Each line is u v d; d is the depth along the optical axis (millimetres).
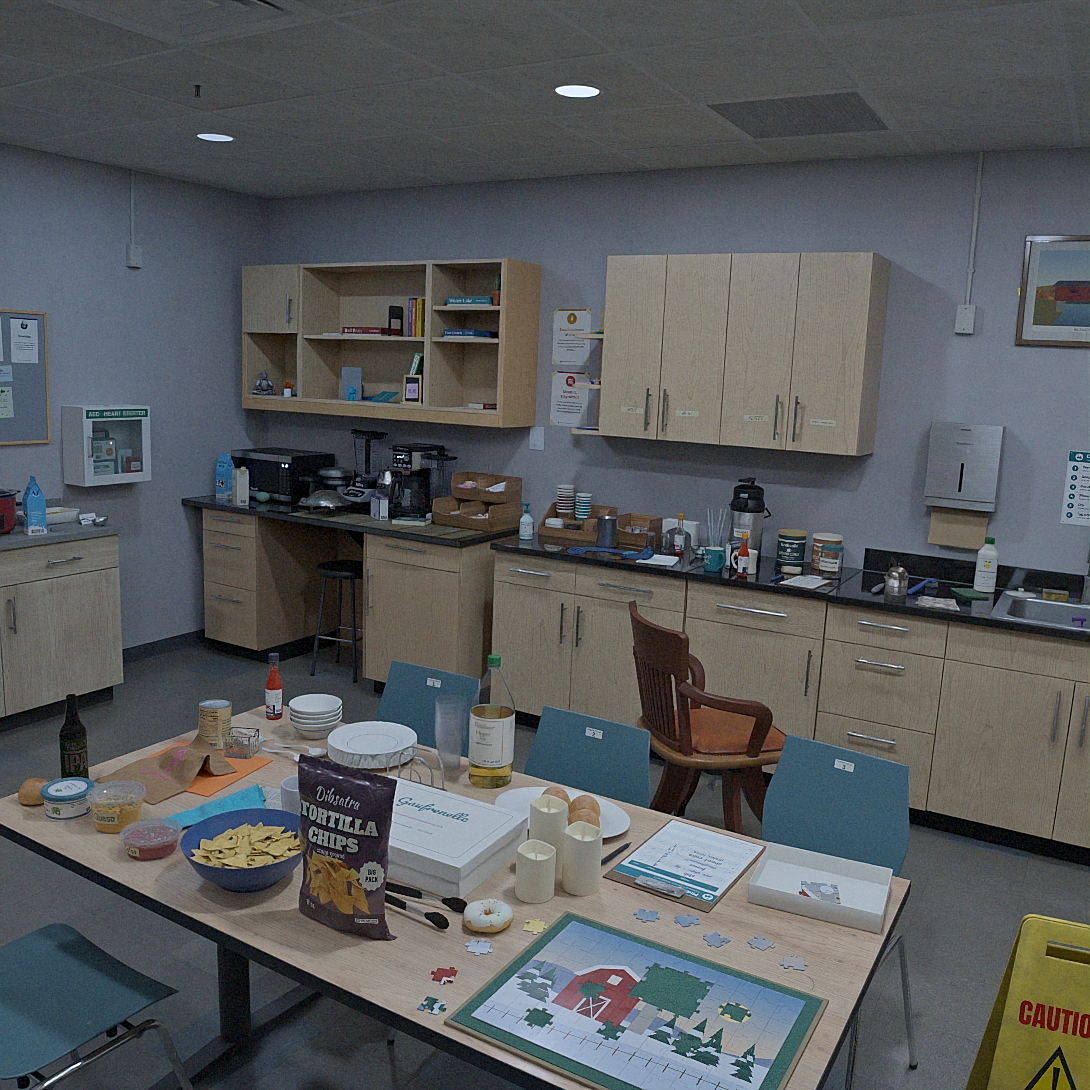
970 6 2417
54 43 2997
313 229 5762
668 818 2215
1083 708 3439
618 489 4957
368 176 5105
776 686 4033
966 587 4075
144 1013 2552
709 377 4289
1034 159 3827
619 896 1872
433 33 2836
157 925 2963
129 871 1872
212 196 5556
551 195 4940
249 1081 2328
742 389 4220
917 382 4166
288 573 5623
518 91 3414
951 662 3654
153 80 3405
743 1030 1476
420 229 5372
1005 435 4015
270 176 5189
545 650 4590
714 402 4292
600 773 2645
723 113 3584
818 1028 1499
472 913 1732
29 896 3076
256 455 5695
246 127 4089
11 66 3256
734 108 3506
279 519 5252
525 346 4982
